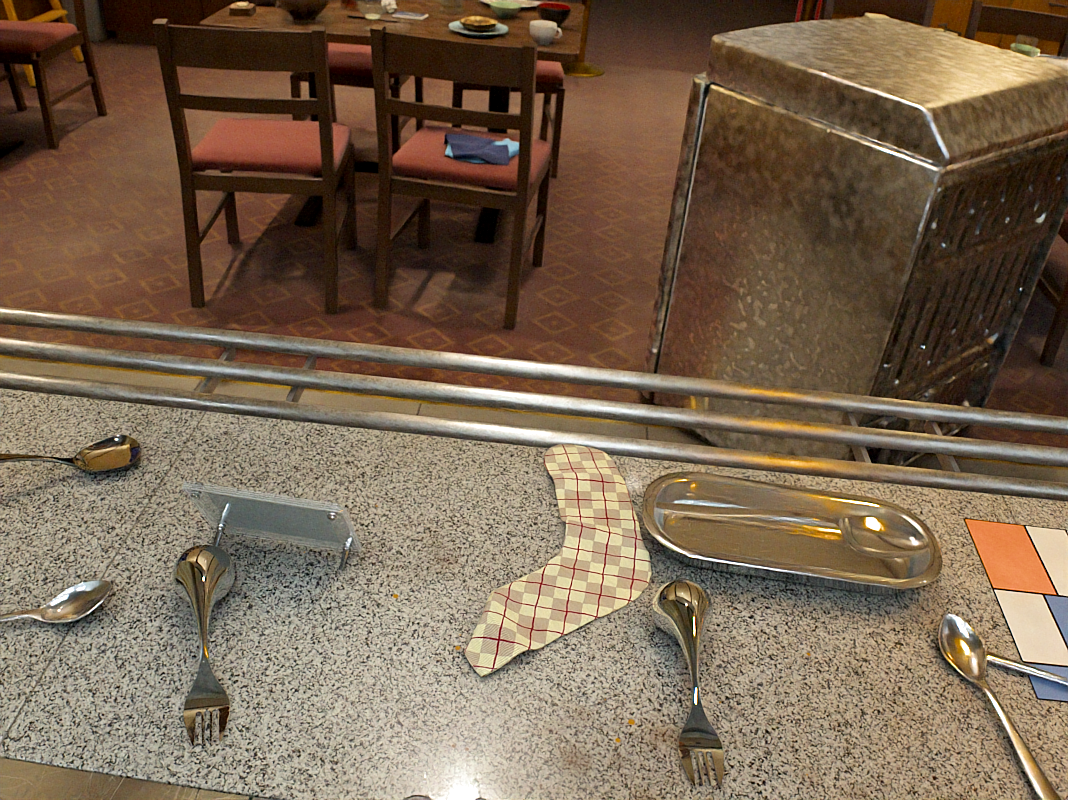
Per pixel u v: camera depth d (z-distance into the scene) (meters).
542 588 0.823
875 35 2.082
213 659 0.734
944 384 2.179
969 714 0.736
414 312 2.797
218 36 2.286
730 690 0.745
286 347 1.264
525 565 0.850
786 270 1.927
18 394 1.015
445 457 0.975
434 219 3.385
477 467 0.965
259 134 2.733
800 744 0.704
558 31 2.960
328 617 0.781
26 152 3.708
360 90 4.689
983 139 1.655
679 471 0.983
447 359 1.256
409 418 1.131
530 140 2.452
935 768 0.691
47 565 0.804
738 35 1.949
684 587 0.767
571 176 3.852
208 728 0.680
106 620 0.758
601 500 0.930
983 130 1.663
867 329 1.810
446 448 0.988
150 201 3.362
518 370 1.253
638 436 2.344
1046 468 2.345
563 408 1.187
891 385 1.945
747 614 0.816
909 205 1.653
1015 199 1.896
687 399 2.299
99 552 0.823
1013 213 1.919
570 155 4.069
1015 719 0.733
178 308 2.723
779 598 0.835
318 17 2.914
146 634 0.750
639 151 4.182
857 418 1.899
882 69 1.797
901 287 1.726
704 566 0.846
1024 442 2.439
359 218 3.349
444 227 3.332
